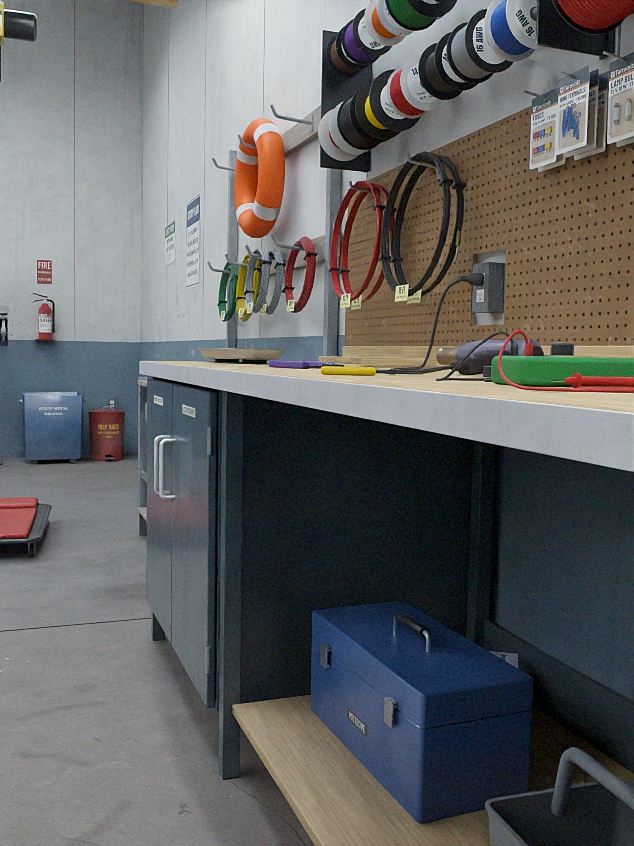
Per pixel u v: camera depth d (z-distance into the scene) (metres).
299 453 1.897
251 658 1.899
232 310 4.057
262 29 3.859
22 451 7.195
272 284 3.754
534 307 1.861
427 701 1.350
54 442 6.732
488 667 1.473
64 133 7.096
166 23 6.130
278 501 1.889
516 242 1.923
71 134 7.116
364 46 2.416
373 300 2.674
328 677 1.705
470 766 1.393
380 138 2.381
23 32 4.679
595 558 1.703
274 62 3.693
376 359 2.090
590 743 1.658
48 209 7.104
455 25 2.212
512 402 0.705
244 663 1.894
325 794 1.455
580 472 1.745
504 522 2.015
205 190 4.983
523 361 0.974
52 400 6.687
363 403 0.999
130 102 7.261
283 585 1.911
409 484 2.001
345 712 1.628
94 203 7.230
